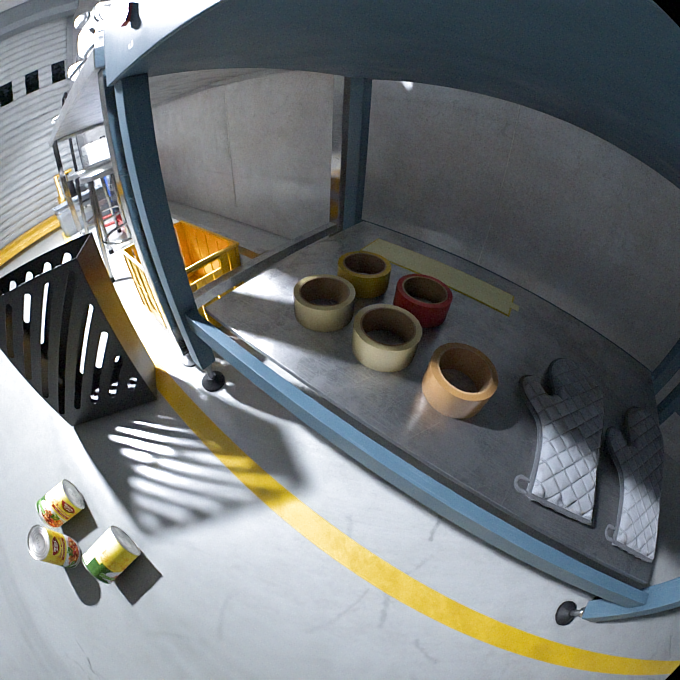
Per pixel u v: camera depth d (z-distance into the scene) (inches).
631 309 18.83
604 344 18.33
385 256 24.96
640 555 6.07
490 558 15.92
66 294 18.24
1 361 26.93
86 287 15.22
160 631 11.31
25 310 35.70
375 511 19.38
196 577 15.02
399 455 22.60
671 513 12.68
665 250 13.13
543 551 8.92
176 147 52.69
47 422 21.84
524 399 14.09
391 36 6.51
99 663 7.29
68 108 13.82
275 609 14.02
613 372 16.08
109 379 20.94
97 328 17.55
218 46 7.24
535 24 2.32
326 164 34.68
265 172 42.14
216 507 19.06
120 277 40.96
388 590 15.07
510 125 18.37
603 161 14.04
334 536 18.03
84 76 8.65
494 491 11.17
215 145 44.96
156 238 15.18
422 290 20.58
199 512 18.61
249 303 20.10
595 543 8.10
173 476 20.40
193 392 26.31
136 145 10.89
